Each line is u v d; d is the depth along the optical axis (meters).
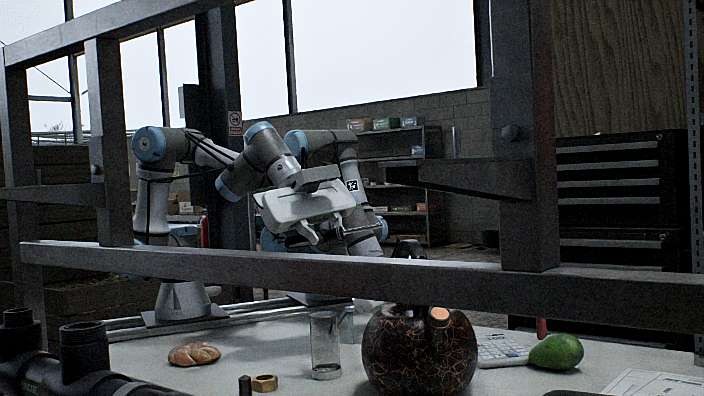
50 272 4.274
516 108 0.570
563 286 0.559
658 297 0.510
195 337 1.439
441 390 0.936
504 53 0.578
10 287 3.504
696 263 2.346
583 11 3.011
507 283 0.592
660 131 2.515
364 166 11.905
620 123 2.940
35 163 4.335
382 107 11.550
